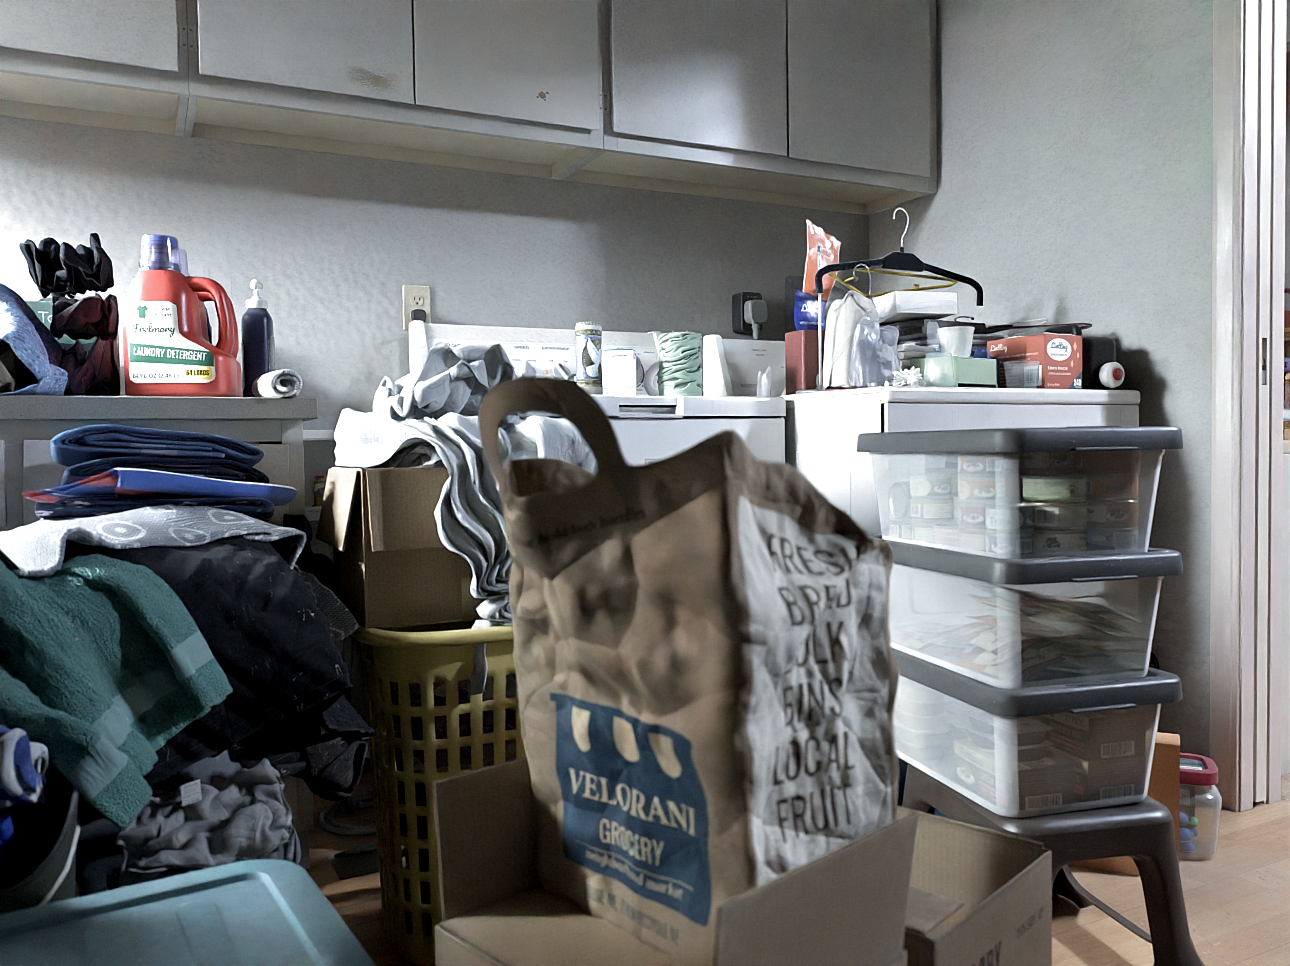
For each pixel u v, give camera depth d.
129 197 2.253
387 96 2.180
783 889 0.730
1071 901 1.751
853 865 0.792
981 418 2.072
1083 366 2.269
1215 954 1.564
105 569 1.216
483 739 1.556
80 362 1.826
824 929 0.776
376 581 1.555
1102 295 2.429
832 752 0.847
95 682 1.171
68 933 0.865
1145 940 1.490
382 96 2.175
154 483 1.438
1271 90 2.151
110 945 0.835
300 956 0.819
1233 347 2.132
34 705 1.108
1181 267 2.244
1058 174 2.534
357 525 1.583
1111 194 2.399
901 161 2.826
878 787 0.873
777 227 3.037
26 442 1.634
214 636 1.287
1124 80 2.358
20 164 2.158
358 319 2.486
